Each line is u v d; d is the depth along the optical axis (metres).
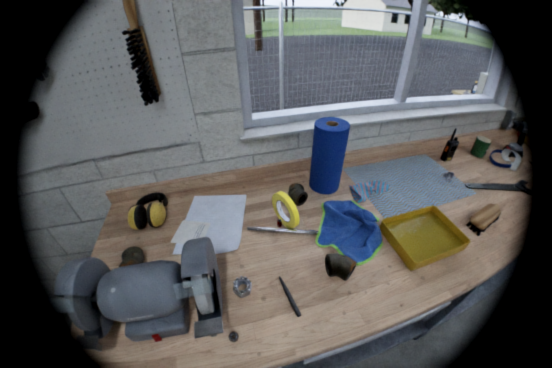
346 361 0.984
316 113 0.984
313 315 0.548
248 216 0.827
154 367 0.448
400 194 0.897
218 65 0.721
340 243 0.703
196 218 0.825
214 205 0.878
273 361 0.467
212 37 0.668
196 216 0.833
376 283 0.608
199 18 0.628
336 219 0.794
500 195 0.864
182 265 0.432
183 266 0.431
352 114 1.032
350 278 0.625
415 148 1.147
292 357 0.473
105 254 0.696
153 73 0.649
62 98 0.626
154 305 0.427
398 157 1.120
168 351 0.480
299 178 1.002
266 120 0.946
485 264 0.617
